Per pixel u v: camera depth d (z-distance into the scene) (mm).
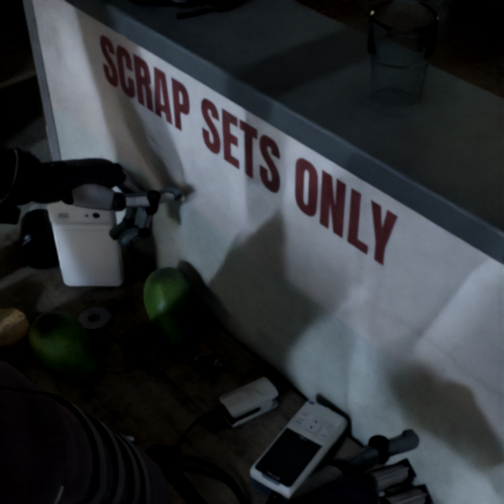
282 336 1027
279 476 924
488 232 666
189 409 1032
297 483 920
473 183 702
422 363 839
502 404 774
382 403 924
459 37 2396
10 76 2772
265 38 896
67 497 383
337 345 942
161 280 1088
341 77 834
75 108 1192
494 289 718
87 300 1175
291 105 796
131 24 938
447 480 894
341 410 997
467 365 788
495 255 671
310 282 928
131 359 1093
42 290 1191
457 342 784
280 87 821
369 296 857
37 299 1178
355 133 760
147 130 1060
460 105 793
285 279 965
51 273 1217
